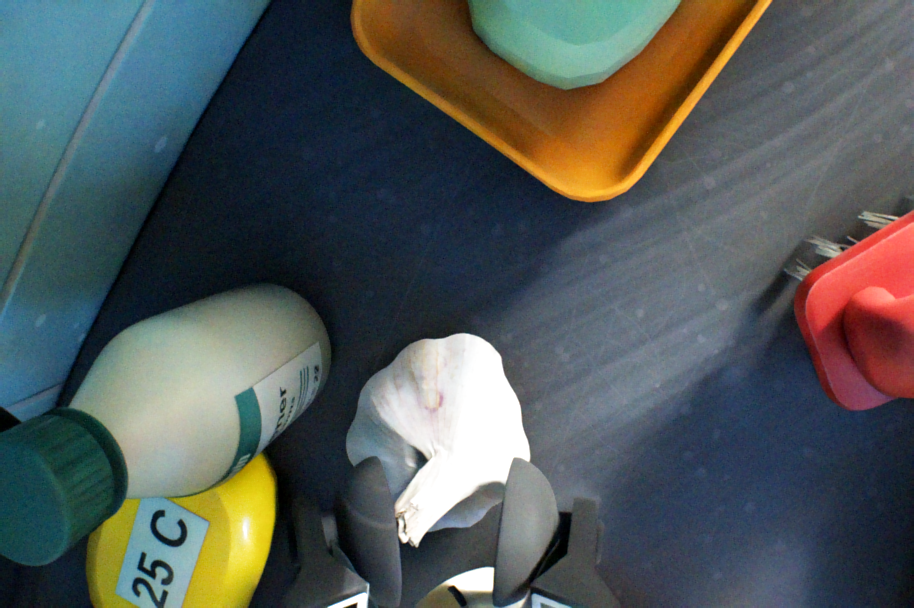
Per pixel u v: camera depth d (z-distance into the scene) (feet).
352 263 0.775
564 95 0.705
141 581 0.777
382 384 0.672
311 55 0.742
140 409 0.481
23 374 0.740
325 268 0.780
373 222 0.765
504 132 0.701
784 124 0.692
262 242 0.784
